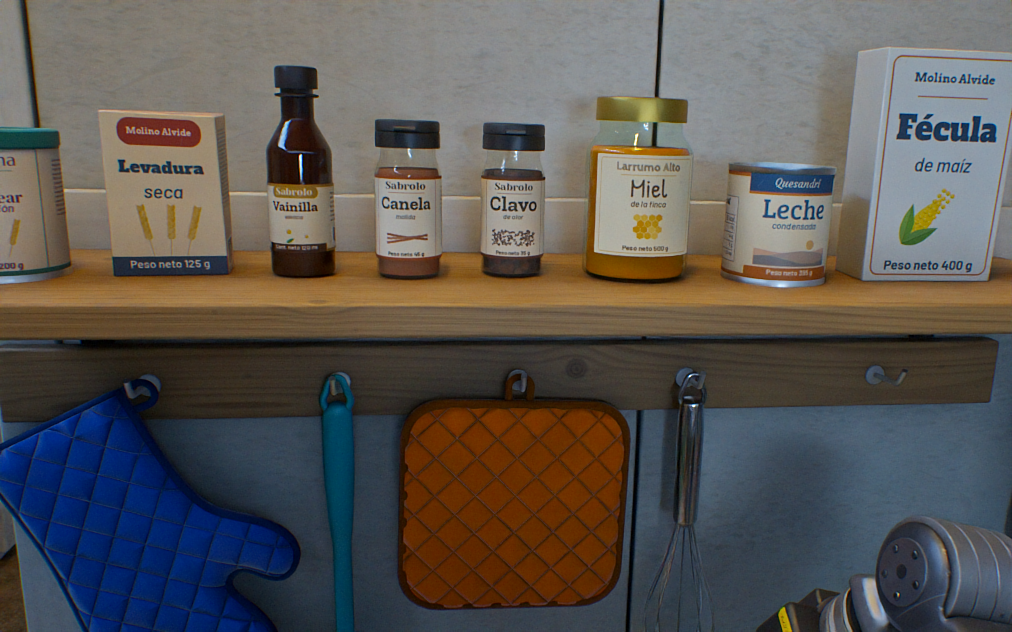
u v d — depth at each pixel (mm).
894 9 722
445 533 719
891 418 816
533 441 714
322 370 700
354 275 594
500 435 708
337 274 596
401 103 680
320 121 674
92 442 652
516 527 727
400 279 586
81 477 657
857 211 646
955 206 635
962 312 572
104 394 657
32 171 529
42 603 729
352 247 698
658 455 788
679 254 603
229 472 731
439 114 687
